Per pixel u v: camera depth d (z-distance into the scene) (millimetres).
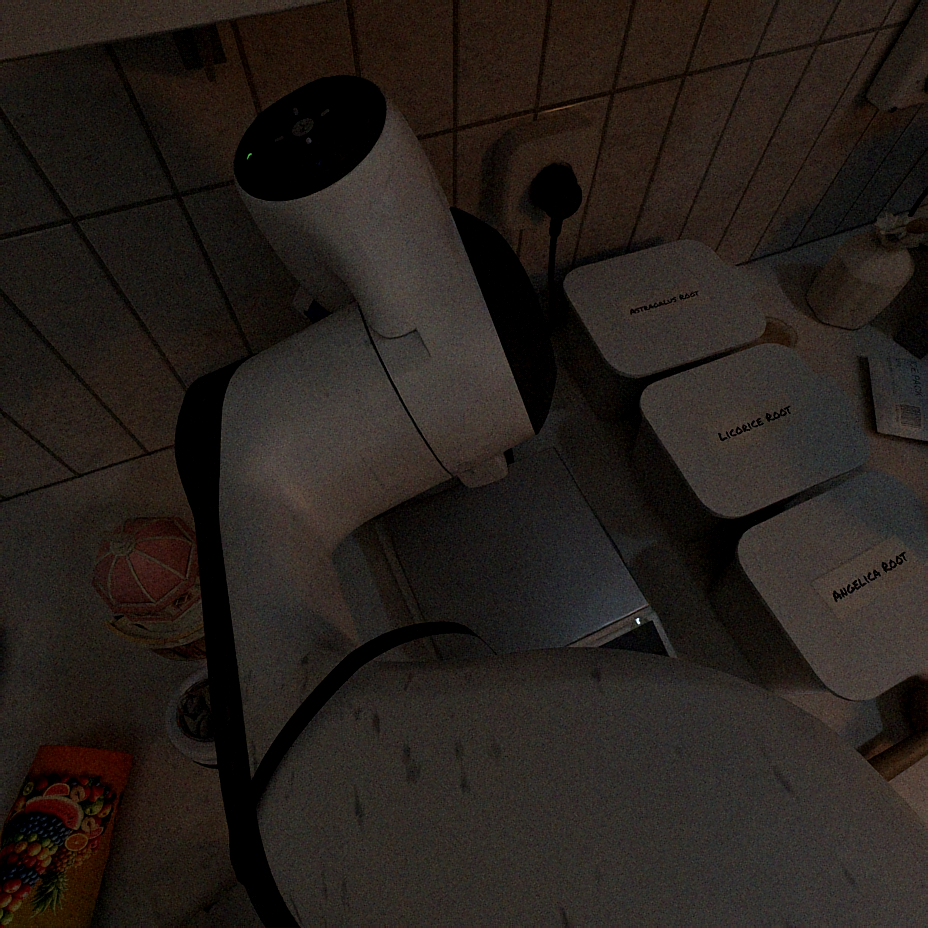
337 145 233
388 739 126
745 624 514
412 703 130
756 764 97
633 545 591
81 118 352
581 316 581
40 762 434
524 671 124
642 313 584
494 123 463
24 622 540
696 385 546
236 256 469
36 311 441
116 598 450
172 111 368
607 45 446
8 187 366
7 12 151
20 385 490
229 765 156
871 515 491
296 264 275
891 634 446
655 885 85
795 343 715
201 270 468
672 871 85
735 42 488
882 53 563
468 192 507
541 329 261
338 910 115
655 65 476
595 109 488
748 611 500
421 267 244
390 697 135
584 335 606
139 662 527
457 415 252
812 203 724
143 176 392
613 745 102
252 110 385
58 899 397
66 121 350
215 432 254
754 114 563
